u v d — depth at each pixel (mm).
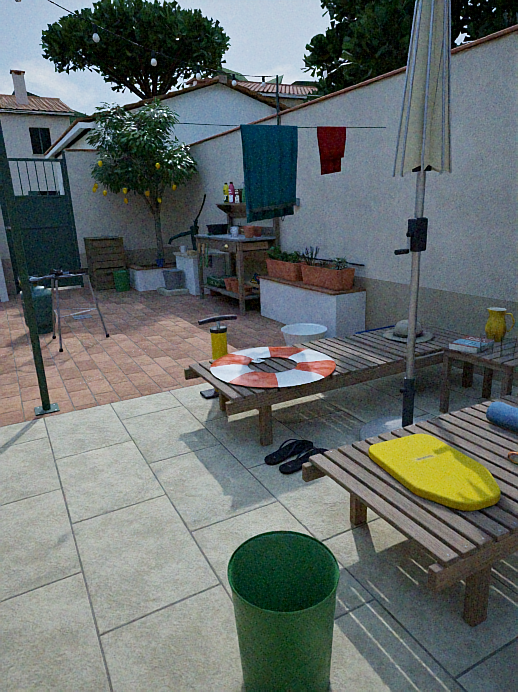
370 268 4237
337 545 1784
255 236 5524
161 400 3181
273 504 2037
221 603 1549
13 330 5246
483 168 3141
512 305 3113
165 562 1735
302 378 2512
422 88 2012
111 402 3185
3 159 2678
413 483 1530
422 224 2166
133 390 3377
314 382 2544
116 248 7604
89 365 3963
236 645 1403
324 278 4398
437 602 1524
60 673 1348
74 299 6938
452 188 3369
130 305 6352
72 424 2881
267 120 5341
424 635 1414
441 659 1342
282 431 2680
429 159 2078
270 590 1382
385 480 1612
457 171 3313
